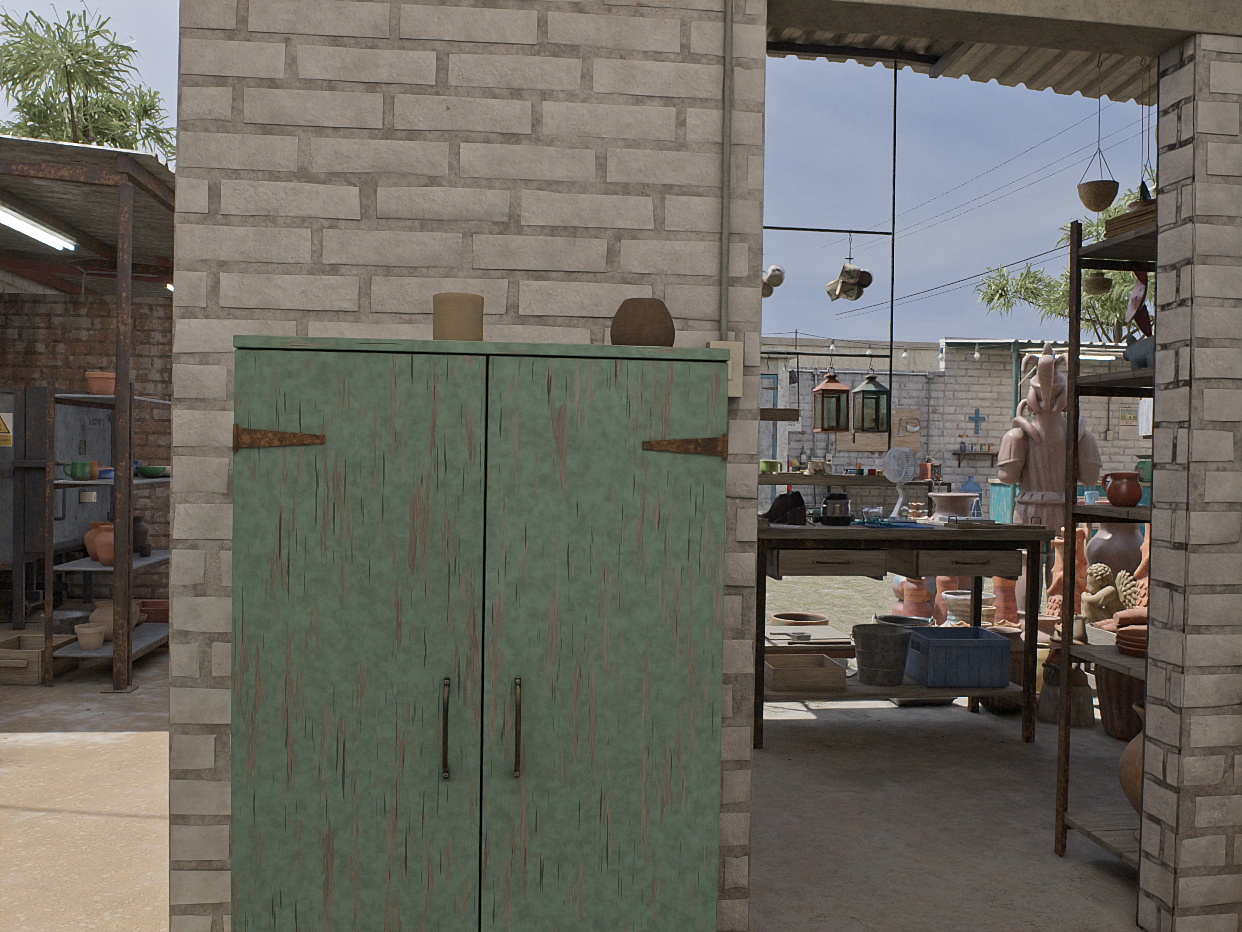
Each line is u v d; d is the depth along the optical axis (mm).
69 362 7370
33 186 5462
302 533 1640
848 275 4629
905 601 6301
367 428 1650
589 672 1698
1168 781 2355
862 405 4689
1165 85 2402
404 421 1656
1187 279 2321
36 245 7543
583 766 1699
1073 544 2913
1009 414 12745
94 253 7729
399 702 1662
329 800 1652
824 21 2289
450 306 1930
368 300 2088
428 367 1660
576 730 1697
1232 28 2291
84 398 4838
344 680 1652
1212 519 2310
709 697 1722
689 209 2159
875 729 4247
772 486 10861
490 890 1684
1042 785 3534
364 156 2080
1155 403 2432
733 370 2129
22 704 4368
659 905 1718
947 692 4068
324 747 1650
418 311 2097
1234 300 2313
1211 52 2297
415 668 1665
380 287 2087
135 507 7441
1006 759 3840
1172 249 2374
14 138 4503
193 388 2047
